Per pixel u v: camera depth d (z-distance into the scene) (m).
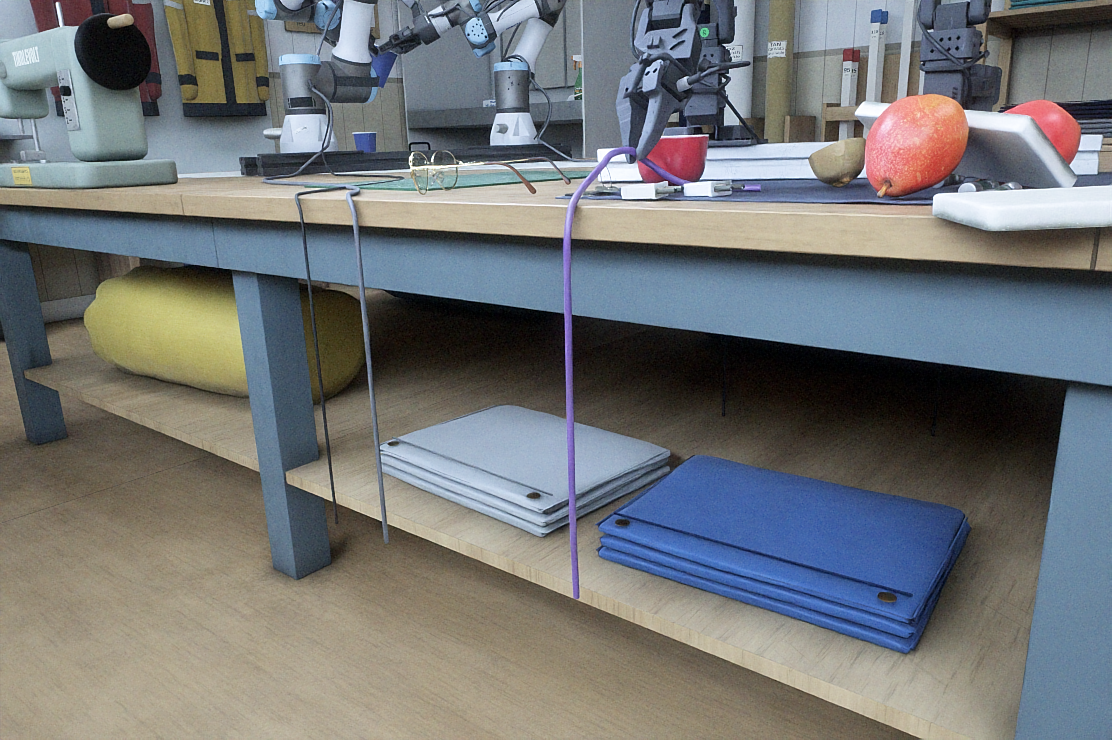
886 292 0.606
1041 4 2.952
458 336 2.144
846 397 1.549
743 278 0.676
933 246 0.541
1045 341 0.548
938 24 0.853
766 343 1.840
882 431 1.369
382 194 0.976
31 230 1.636
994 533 1.014
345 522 1.534
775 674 0.785
